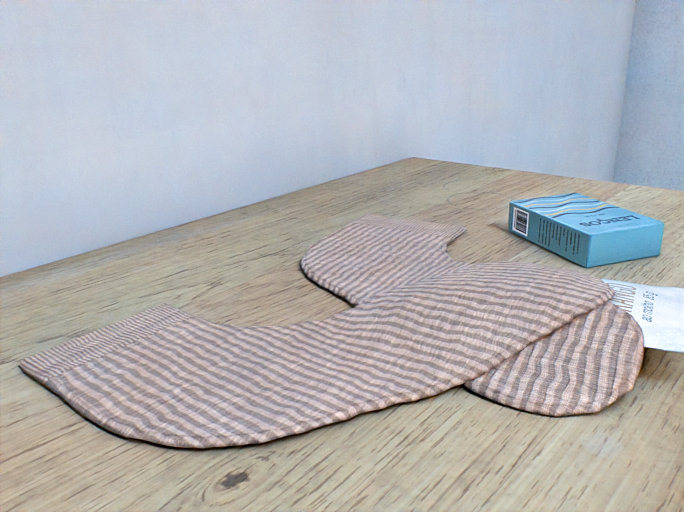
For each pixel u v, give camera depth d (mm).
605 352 263
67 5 410
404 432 241
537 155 1018
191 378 273
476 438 236
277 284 383
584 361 263
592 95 1148
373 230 463
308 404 252
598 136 1215
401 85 702
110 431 246
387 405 253
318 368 278
